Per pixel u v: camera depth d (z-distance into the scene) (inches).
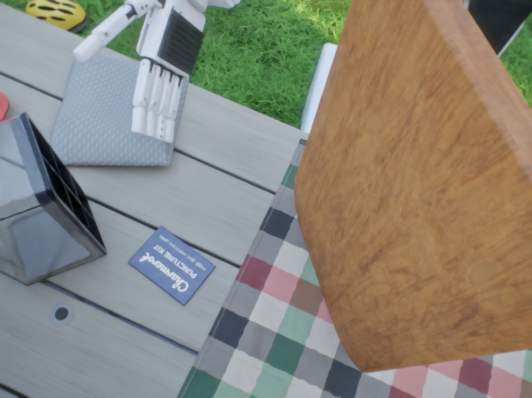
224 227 23.33
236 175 24.77
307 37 72.35
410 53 10.06
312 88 53.84
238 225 23.46
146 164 23.37
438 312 11.57
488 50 8.72
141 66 19.86
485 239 9.05
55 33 27.42
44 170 15.35
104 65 26.57
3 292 20.81
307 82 69.70
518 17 29.08
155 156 23.25
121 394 19.57
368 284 15.90
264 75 69.26
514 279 8.50
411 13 9.67
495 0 28.46
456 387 21.17
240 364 20.56
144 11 18.54
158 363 20.25
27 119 16.15
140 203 23.39
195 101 26.43
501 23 29.71
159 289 21.63
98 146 23.23
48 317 20.57
